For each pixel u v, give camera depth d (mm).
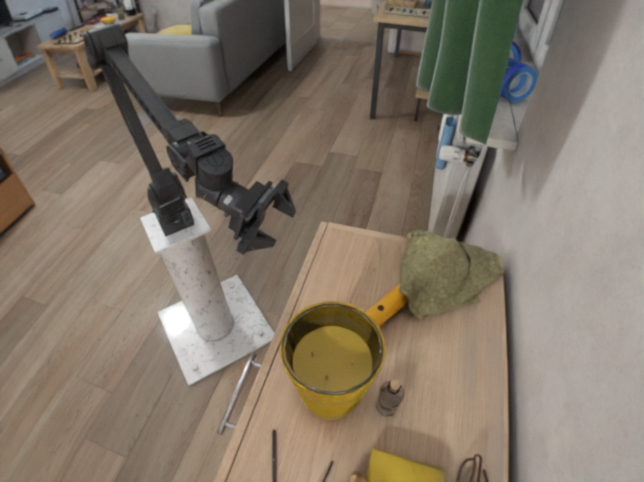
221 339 1506
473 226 1383
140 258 1827
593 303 459
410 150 2522
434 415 611
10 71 3550
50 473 1115
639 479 291
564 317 532
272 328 1561
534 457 510
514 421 620
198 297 1286
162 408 1309
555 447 460
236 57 2772
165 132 677
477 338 715
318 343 575
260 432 591
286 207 682
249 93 3147
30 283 1699
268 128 2721
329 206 2110
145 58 2592
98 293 1670
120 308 1615
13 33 3476
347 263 851
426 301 739
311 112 2897
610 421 361
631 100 443
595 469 361
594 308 454
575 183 583
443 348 701
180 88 2704
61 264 1790
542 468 477
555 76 755
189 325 1550
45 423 1237
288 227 1989
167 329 1533
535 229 733
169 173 979
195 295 1274
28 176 2333
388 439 585
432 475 515
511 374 692
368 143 2579
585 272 497
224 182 607
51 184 2265
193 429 1261
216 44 2465
